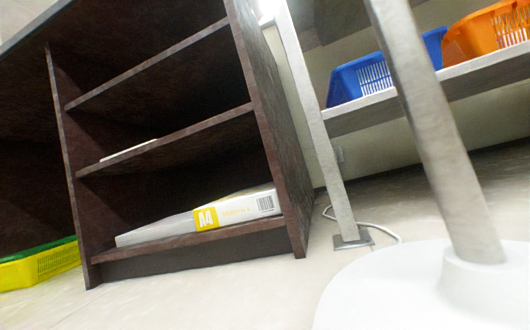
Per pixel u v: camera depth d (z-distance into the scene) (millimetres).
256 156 1044
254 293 284
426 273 177
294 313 224
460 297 130
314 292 250
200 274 402
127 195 651
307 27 914
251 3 3270
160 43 683
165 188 811
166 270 464
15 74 643
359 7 714
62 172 1202
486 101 810
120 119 689
